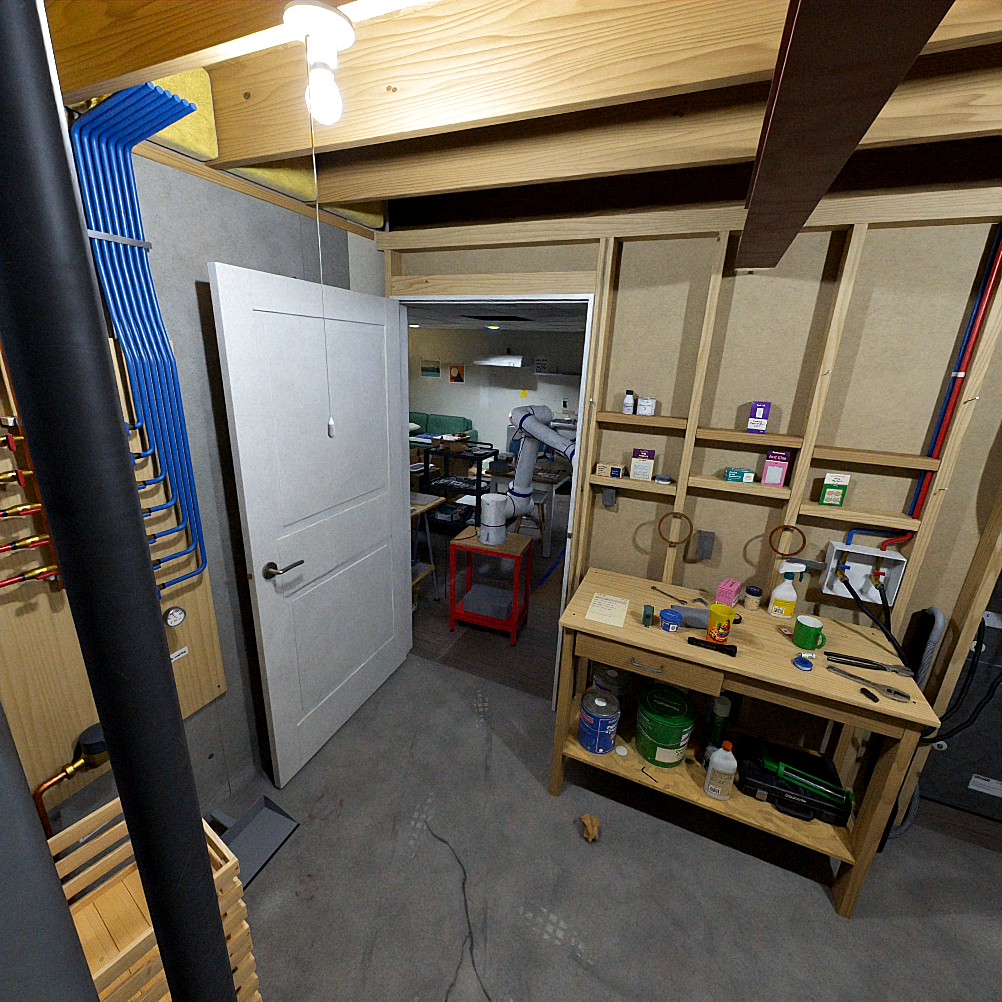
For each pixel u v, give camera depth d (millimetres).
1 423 1103
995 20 734
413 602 3275
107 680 142
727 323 1780
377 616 2432
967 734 1890
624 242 1853
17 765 94
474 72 1063
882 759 1459
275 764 1905
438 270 2203
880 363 1623
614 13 931
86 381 121
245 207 1589
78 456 123
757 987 1393
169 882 169
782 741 1995
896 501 1704
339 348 1883
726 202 1918
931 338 1553
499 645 2972
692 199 1962
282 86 1270
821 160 760
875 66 519
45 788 1251
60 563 132
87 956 969
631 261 1860
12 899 96
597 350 1914
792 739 2078
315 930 1483
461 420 7375
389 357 2198
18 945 98
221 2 831
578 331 6408
